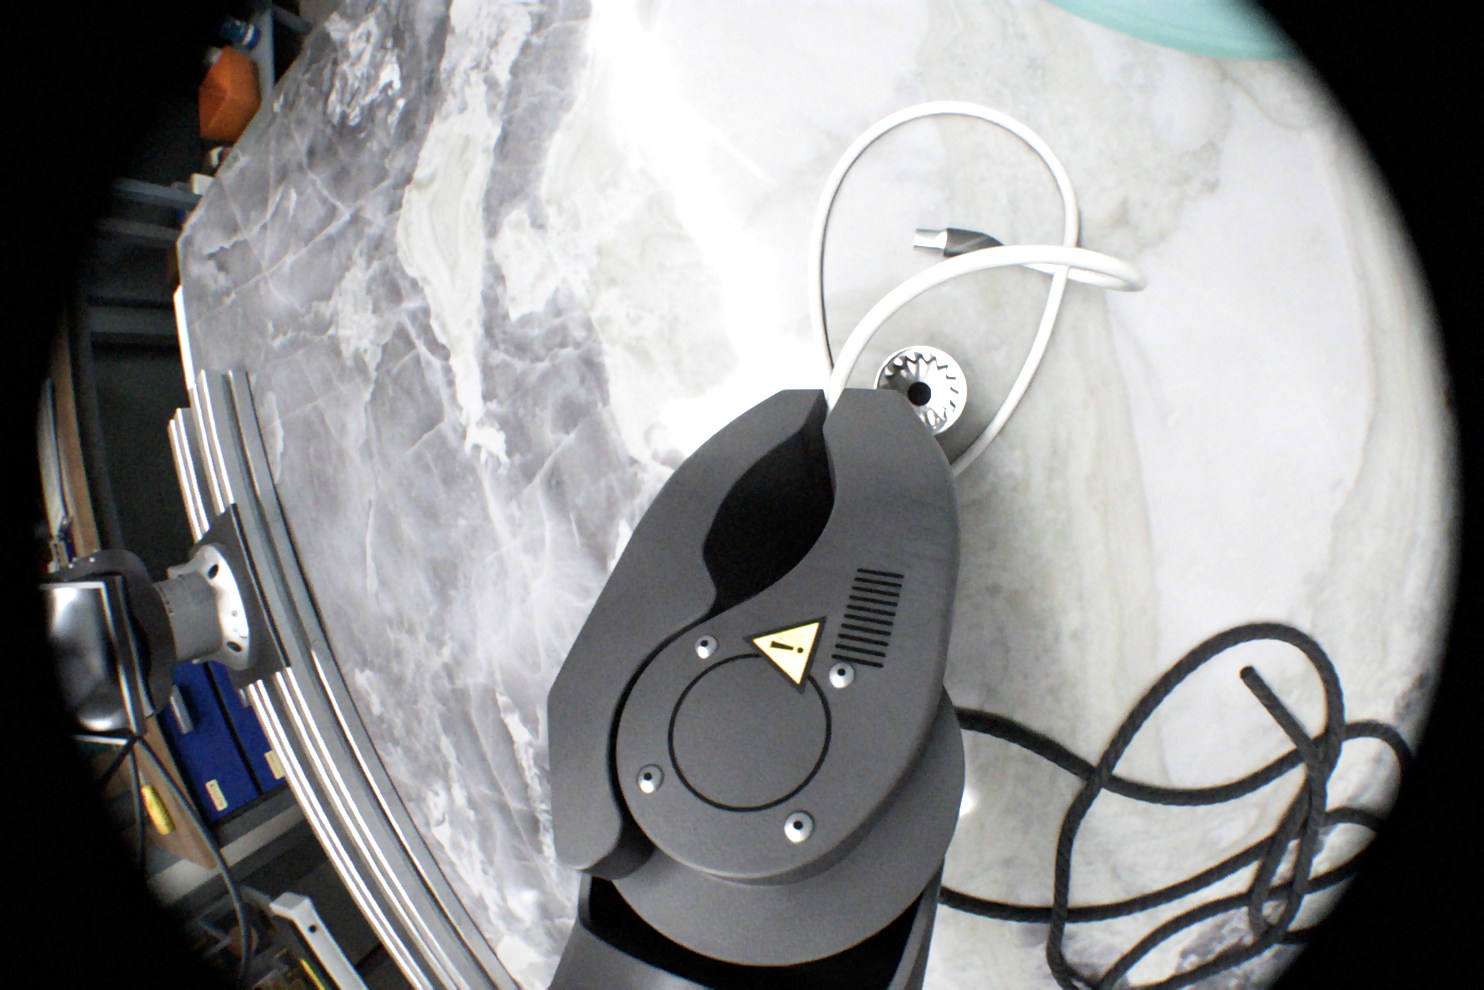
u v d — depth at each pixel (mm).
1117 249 179
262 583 331
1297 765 170
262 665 332
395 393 301
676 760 74
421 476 302
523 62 244
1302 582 170
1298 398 162
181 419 348
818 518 152
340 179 299
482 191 262
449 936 345
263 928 867
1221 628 184
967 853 231
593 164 240
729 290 229
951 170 193
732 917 68
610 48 228
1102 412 190
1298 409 163
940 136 192
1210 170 160
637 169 233
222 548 324
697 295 234
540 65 241
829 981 93
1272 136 148
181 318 408
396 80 274
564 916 329
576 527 270
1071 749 210
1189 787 194
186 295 395
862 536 95
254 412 360
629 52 225
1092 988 219
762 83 210
